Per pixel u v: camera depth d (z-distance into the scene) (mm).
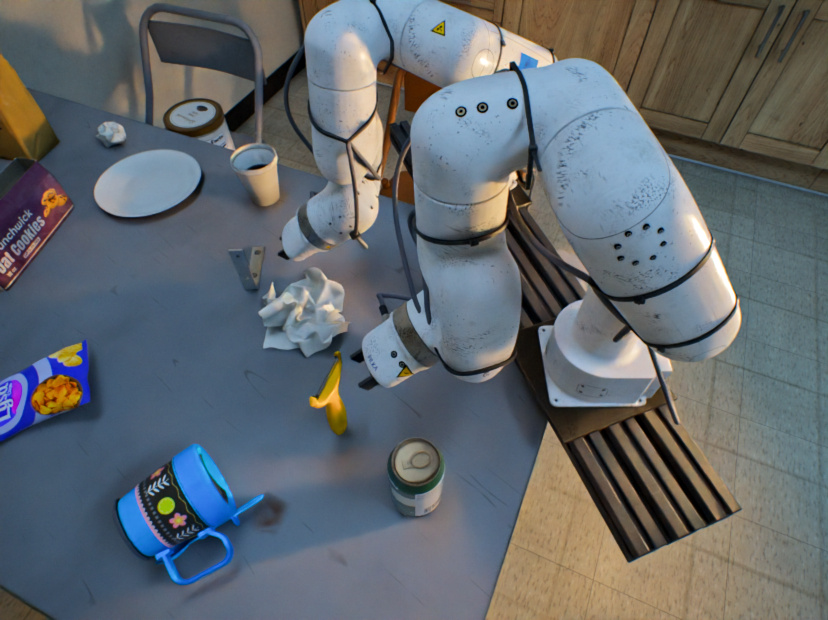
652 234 315
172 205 968
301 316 838
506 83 364
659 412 701
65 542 635
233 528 646
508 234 894
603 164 316
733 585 1266
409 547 633
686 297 369
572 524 1351
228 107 2281
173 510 575
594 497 658
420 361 566
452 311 451
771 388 1589
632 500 628
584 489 1405
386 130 1378
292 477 684
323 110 591
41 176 905
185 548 616
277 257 916
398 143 1060
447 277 444
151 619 586
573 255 920
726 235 1979
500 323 461
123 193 1006
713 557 1304
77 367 733
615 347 620
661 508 622
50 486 675
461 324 456
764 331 1715
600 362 646
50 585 606
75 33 1564
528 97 357
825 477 1425
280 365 785
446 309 455
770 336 1703
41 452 703
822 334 1708
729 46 1816
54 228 947
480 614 591
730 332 435
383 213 983
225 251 924
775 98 1878
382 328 595
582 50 2032
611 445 694
